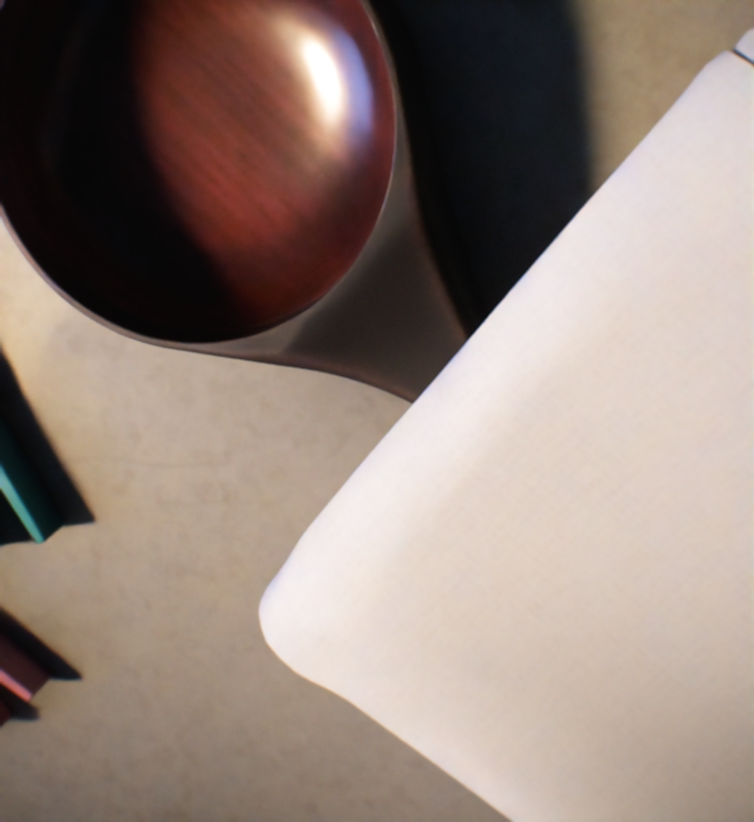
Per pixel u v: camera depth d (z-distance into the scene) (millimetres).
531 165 224
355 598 158
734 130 135
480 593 154
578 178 223
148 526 265
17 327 261
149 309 227
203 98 232
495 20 219
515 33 219
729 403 141
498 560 153
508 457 149
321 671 162
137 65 231
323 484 252
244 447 254
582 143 221
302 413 249
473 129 225
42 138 230
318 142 227
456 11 220
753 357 139
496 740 157
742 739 154
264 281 230
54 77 228
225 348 213
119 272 232
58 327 258
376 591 157
